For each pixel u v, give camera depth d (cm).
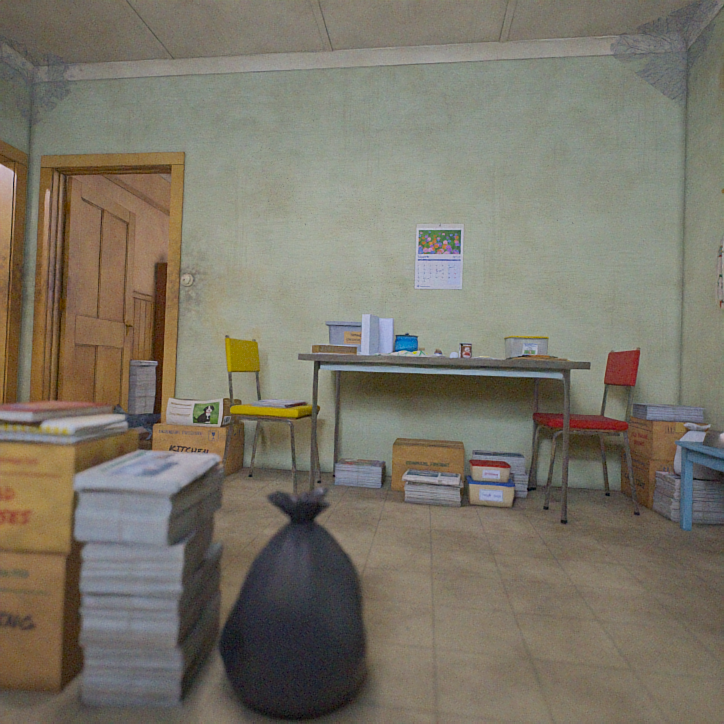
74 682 104.5
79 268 379.6
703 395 270.4
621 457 295.6
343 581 103.0
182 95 342.5
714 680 112.8
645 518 241.2
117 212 425.4
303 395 326.1
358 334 281.9
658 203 299.8
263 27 302.0
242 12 289.8
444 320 315.1
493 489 252.4
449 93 318.1
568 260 306.0
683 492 225.1
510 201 311.5
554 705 102.4
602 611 144.1
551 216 307.9
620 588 160.3
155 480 96.7
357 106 325.9
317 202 328.0
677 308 297.0
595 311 303.2
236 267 334.4
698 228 280.8
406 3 278.2
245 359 283.4
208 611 115.2
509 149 312.3
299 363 327.0
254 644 95.1
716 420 257.7
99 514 97.8
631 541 206.6
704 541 209.8
